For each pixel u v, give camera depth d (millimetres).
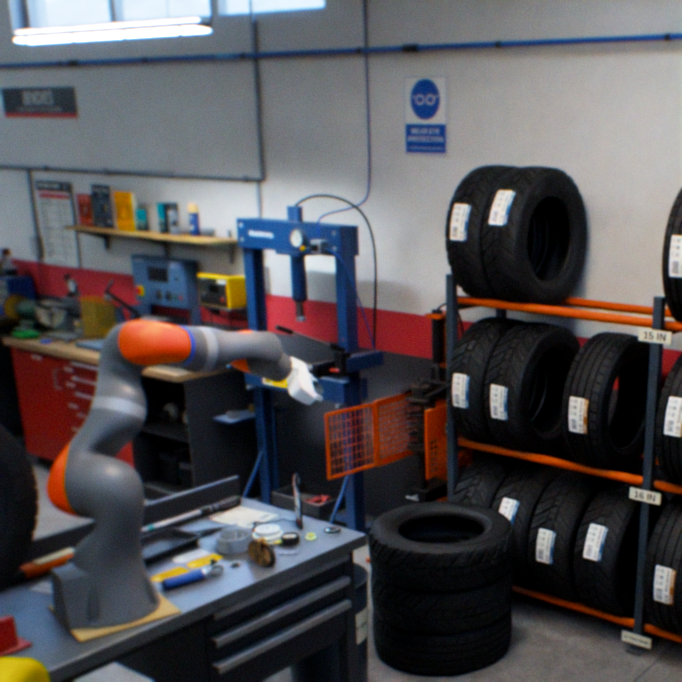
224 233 5892
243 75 5468
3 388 7026
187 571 2896
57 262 6891
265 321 5484
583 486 4387
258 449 5695
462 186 4165
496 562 3963
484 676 4049
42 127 6604
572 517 4280
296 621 3093
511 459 4682
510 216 3988
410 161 4989
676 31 4063
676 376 3849
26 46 6469
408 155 4981
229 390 5713
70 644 2447
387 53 4892
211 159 5786
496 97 4615
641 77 4198
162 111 5910
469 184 4158
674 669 4158
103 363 2597
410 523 4368
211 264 6029
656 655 4273
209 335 2770
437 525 4426
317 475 6003
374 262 5050
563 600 4521
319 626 3190
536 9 4384
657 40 4066
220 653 2840
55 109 6469
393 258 5219
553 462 4337
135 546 2555
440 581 3851
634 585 4671
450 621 3931
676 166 4216
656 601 4056
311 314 5667
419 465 5008
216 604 2733
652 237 4365
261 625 2915
